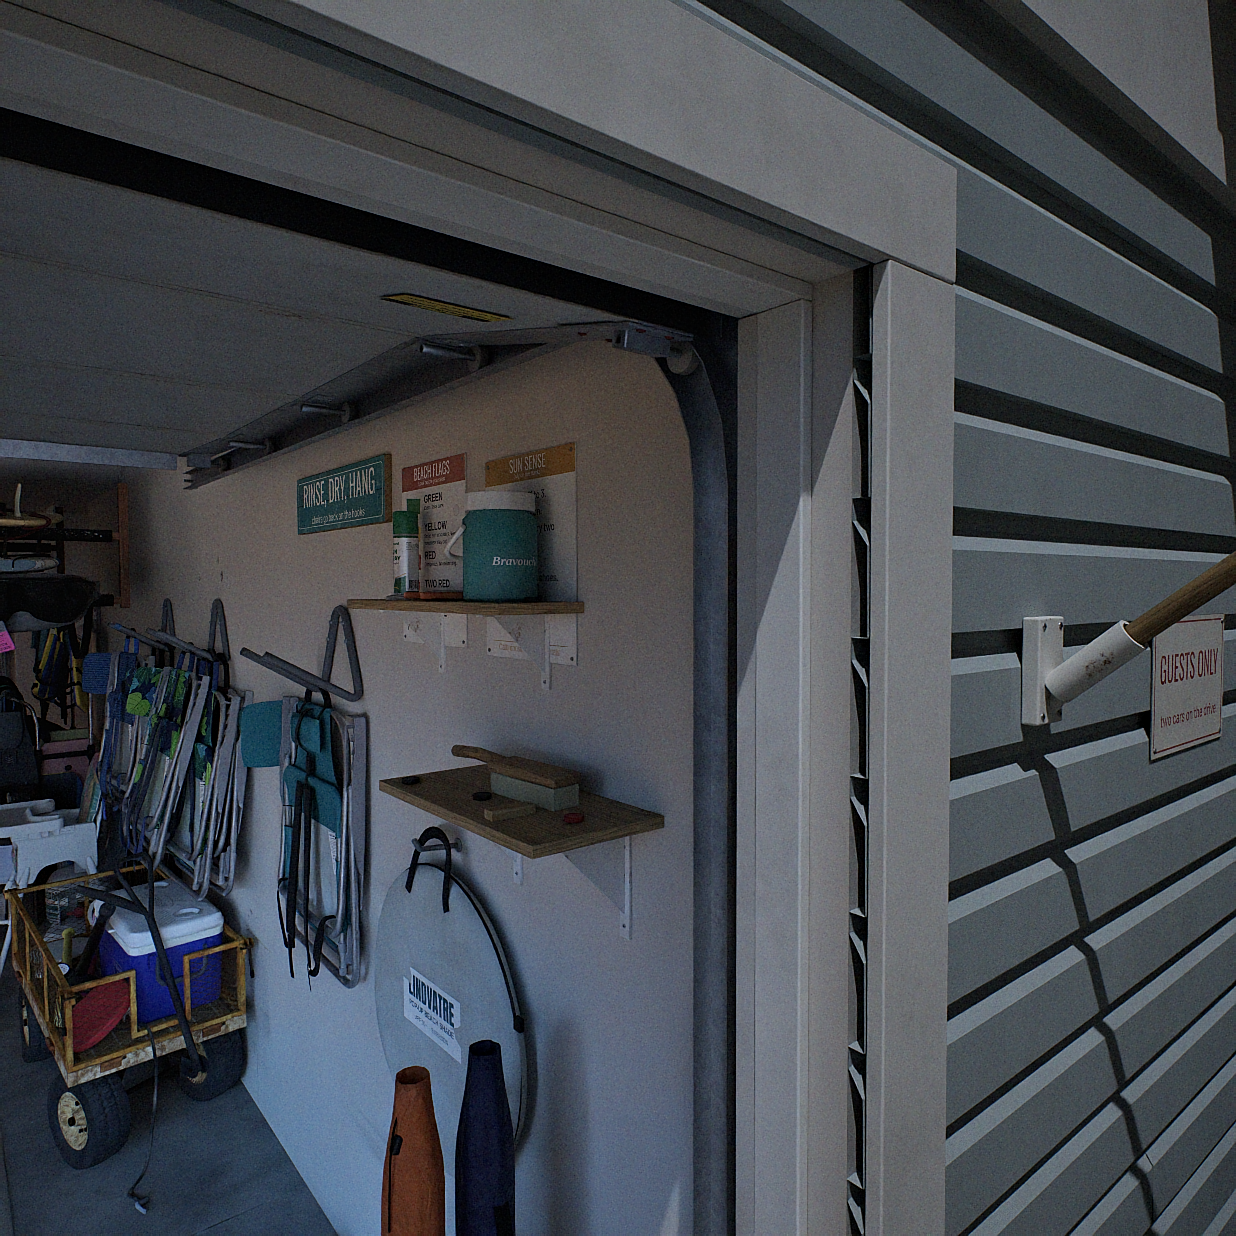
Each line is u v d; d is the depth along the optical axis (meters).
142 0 0.410
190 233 0.701
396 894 1.879
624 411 1.330
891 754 0.754
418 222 0.628
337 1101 2.390
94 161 0.557
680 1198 1.273
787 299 0.793
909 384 0.756
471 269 0.734
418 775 1.553
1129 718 1.183
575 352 1.426
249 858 3.015
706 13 0.619
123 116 0.482
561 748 1.487
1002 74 0.886
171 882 3.329
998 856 0.923
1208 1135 1.393
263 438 2.173
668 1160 1.292
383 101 0.496
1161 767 1.219
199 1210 2.509
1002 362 0.901
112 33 0.435
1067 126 0.982
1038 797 0.980
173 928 2.911
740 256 0.731
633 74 0.549
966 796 0.879
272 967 2.834
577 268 0.720
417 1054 1.820
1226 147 1.250
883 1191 0.765
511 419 1.588
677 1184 1.277
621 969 1.370
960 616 0.860
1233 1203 1.506
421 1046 1.804
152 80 0.450
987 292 0.910
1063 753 1.037
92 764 4.291
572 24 0.518
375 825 2.133
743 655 0.859
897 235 0.739
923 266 0.765
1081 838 1.088
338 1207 2.404
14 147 0.531
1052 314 1.005
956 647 0.889
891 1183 0.772
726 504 0.902
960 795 0.873
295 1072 2.673
